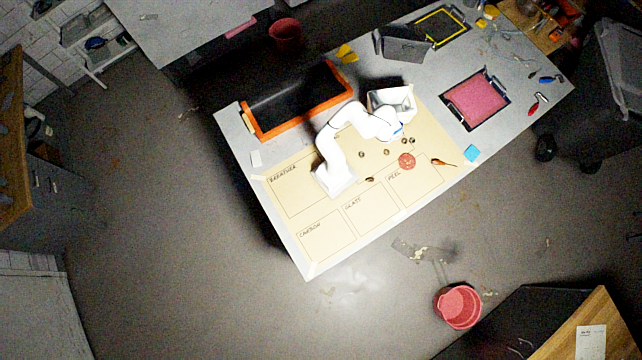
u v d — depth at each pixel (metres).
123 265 2.289
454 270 2.106
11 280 1.675
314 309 2.095
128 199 2.489
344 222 1.416
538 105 1.528
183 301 2.167
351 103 1.141
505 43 1.720
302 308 2.103
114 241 2.365
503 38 1.735
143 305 2.167
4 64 2.050
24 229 1.731
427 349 1.927
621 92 1.349
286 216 1.445
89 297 2.204
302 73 1.647
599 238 2.048
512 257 2.091
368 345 1.976
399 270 2.145
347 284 2.140
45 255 2.147
